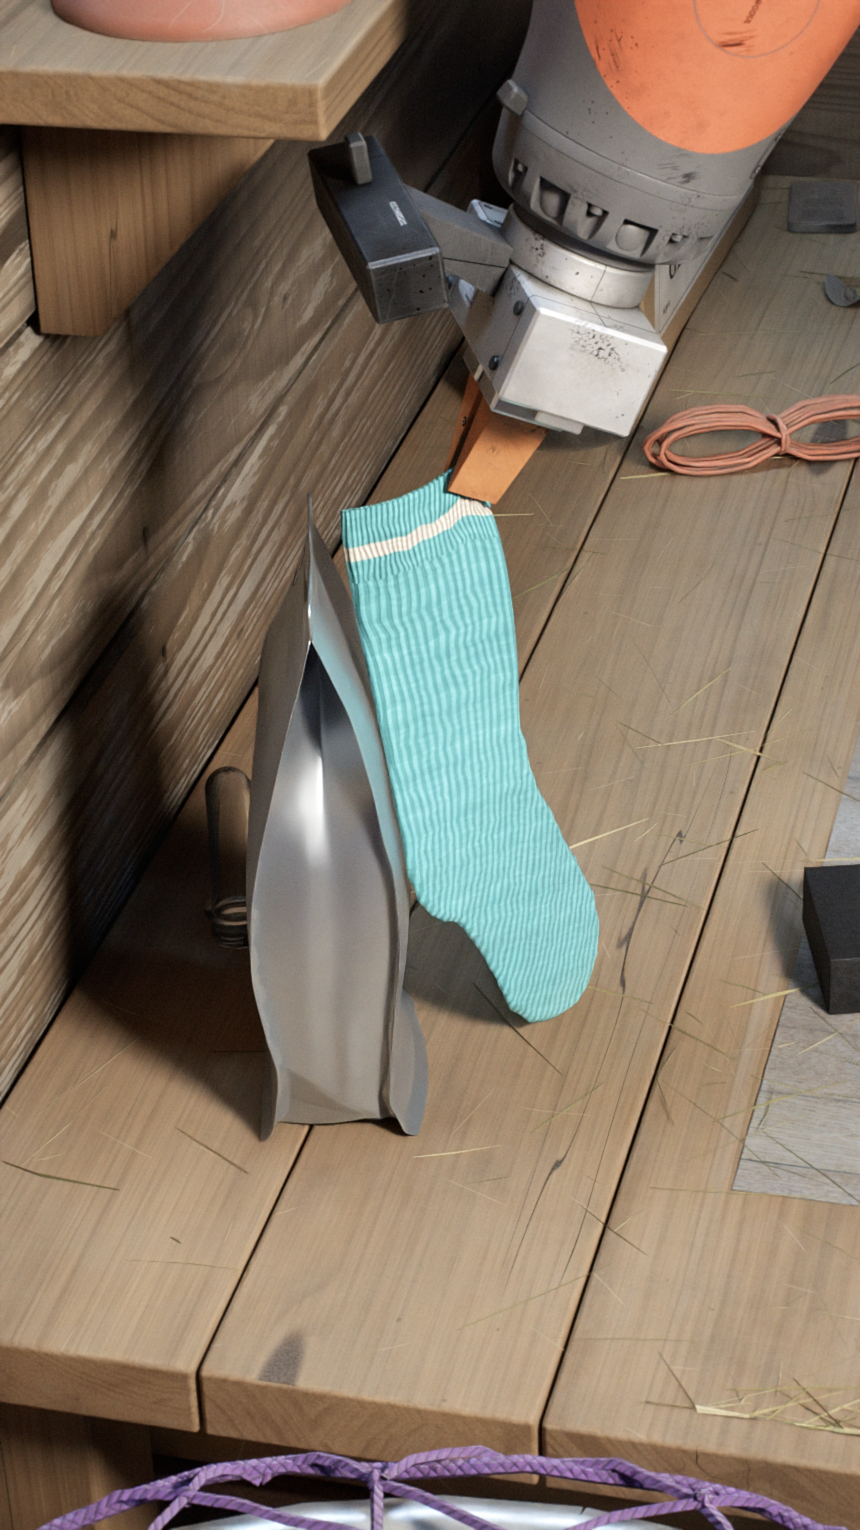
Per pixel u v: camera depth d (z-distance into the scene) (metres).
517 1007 1.500
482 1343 1.342
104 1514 1.163
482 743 1.420
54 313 1.443
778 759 1.734
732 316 2.240
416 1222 1.411
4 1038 1.502
